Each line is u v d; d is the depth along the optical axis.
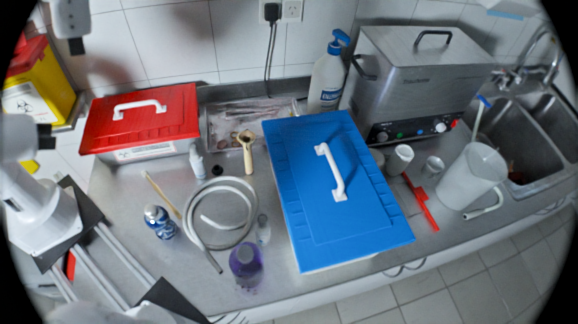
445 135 0.795
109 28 0.560
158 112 0.631
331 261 0.411
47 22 0.492
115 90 0.692
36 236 0.431
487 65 0.569
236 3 0.603
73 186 0.561
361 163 0.534
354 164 0.530
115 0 0.518
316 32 0.720
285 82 0.820
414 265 0.897
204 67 0.717
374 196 0.488
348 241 0.434
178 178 0.630
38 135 0.276
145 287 0.476
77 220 0.509
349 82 0.706
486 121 1.062
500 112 1.009
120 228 0.541
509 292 1.339
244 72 0.765
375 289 1.337
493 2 0.650
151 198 0.592
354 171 0.520
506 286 1.361
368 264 0.539
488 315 1.262
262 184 0.638
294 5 0.634
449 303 1.304
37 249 0.451
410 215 0.610
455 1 0.733
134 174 0.627
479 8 0.770
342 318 1.243
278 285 0.502
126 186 0.605
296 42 0.730
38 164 0.806
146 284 0.461
